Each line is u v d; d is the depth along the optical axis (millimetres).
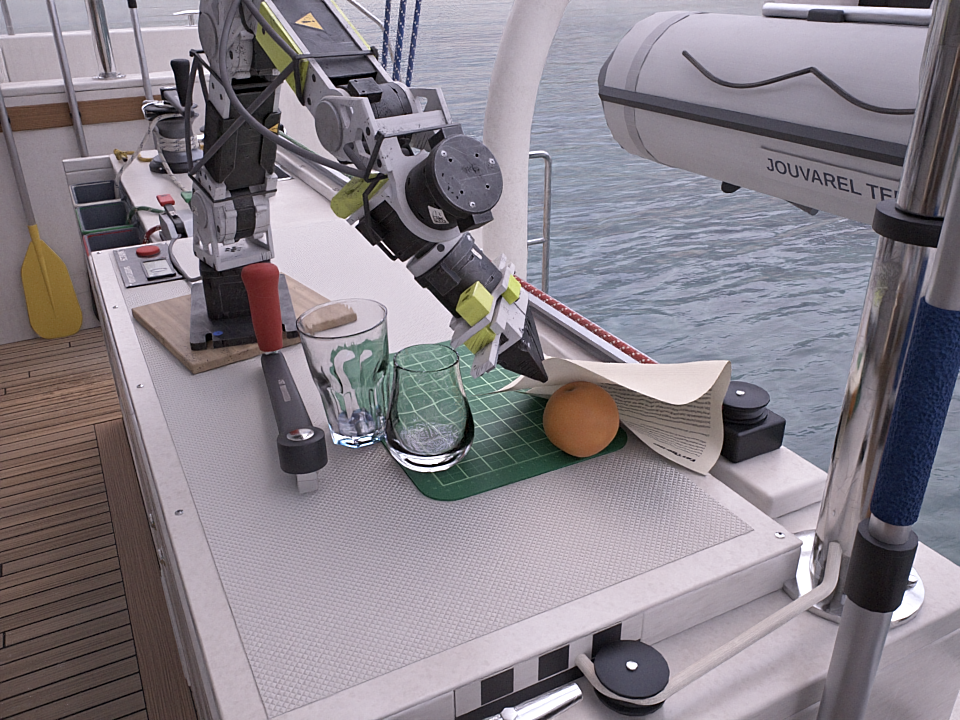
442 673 547
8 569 1926
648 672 564
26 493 2201
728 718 564
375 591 618
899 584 510
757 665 605
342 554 656
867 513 622
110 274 1258
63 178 2942
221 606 608
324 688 536
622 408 857
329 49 710
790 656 612
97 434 2470
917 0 2256
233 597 614
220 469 769
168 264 1271
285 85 4016
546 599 607
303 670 550
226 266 1000
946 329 437
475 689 549
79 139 2875
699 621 639
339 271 1249
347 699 530
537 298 1118
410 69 1424
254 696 533
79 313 3110
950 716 776
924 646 659
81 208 1907
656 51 2127
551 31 1480
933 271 437
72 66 3597
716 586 631
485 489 728
